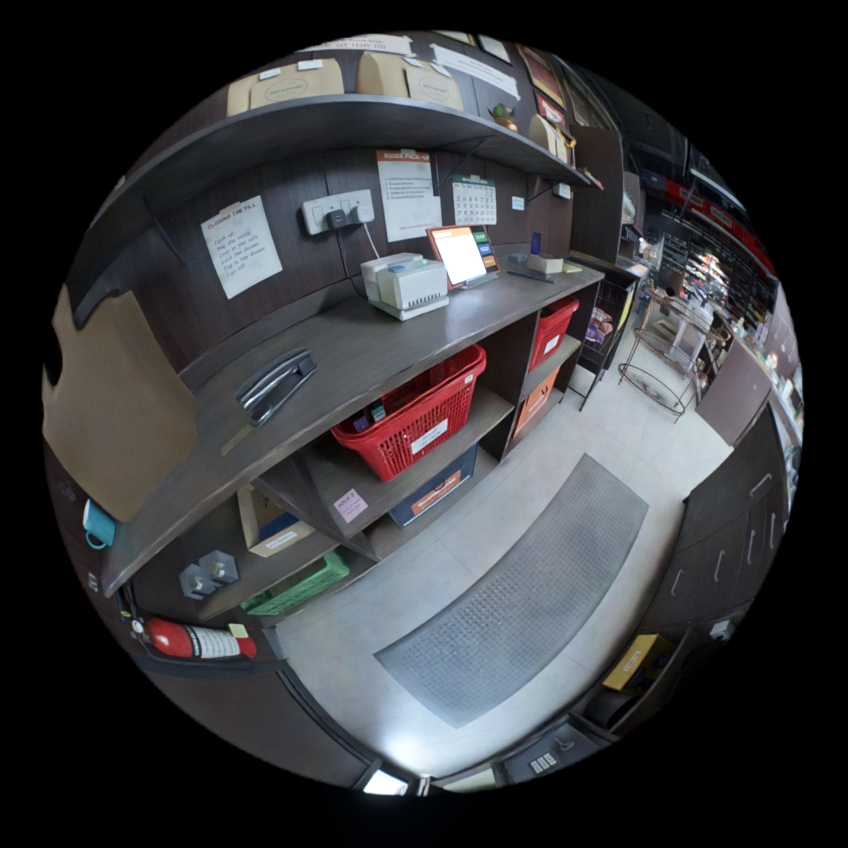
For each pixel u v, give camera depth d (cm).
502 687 44.8
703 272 241.8
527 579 78.6
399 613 75.3
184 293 29.0
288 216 35.8
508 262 76.5
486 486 112.4
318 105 8.8
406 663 58.4
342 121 16.0
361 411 77.5
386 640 66.6
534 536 91.3
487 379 86.0
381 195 45.2
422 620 72.6
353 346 40.1
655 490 89.1
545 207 82.1
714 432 96.7
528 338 61.1
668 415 121.3
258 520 58.7
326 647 62.4
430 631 68.6
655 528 75.0
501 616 69.5
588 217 91.1
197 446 27.7
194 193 15.2
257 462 25.2
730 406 74.7
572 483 105.2
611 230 84.6
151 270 18.9
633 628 44.0
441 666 56.6
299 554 52.4
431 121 20.8
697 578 26.5
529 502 103.4
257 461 25.2
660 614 33.0
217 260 30.8
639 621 45.0
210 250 28.1
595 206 81.3
